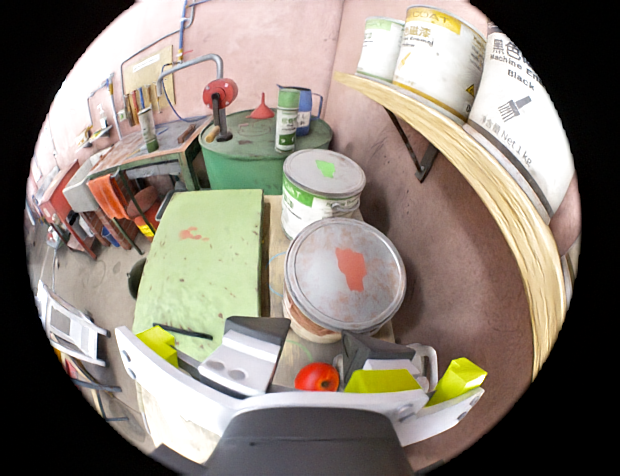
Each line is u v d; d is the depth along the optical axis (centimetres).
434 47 6.7
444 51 6.3
